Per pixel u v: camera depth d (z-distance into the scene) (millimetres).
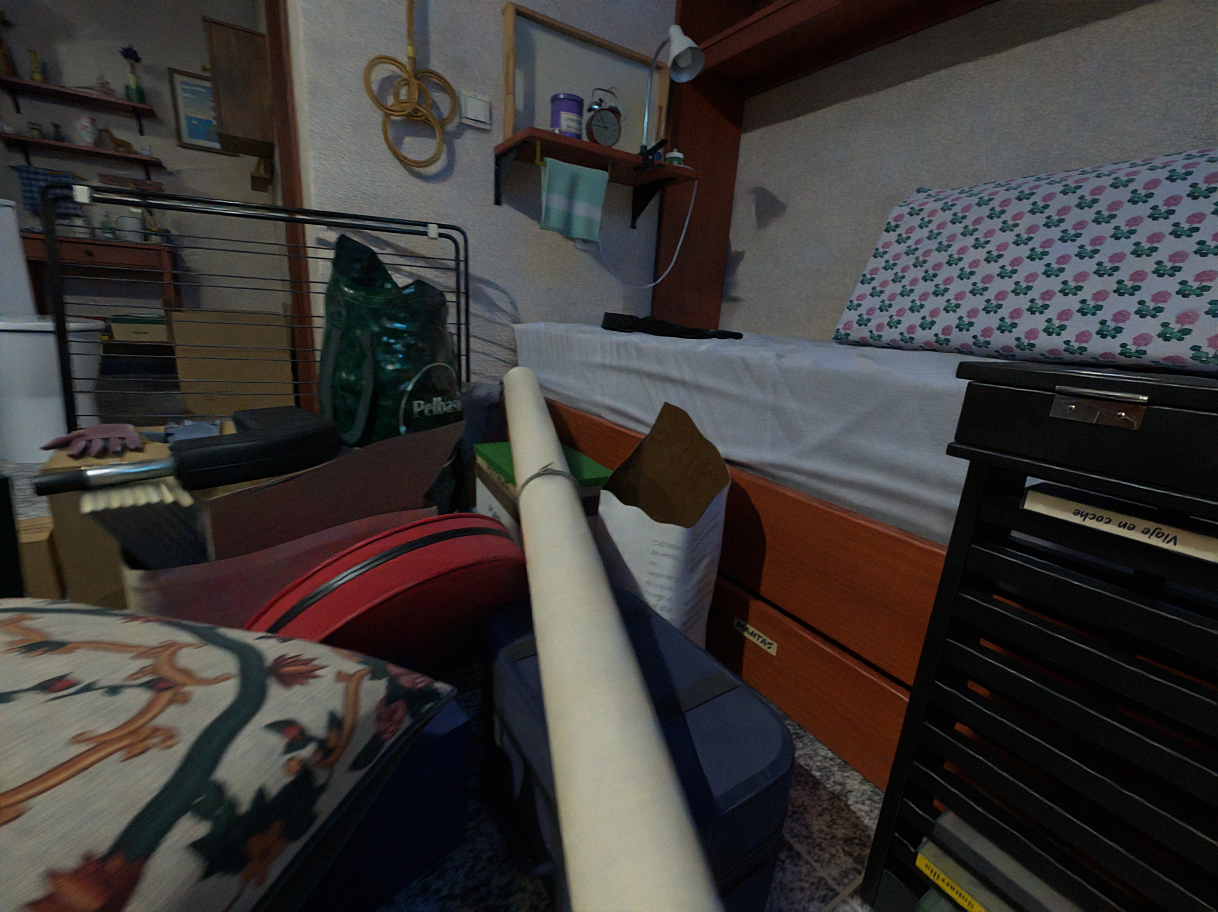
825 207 1665
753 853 450
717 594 864
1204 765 323
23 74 2708
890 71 1463
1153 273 883
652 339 1063
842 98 1586
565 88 1536
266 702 345
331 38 1244
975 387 380
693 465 803
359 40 1274
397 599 510
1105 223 958
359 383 969
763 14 1451
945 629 441
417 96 1343
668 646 611
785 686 761
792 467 770
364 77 1273
